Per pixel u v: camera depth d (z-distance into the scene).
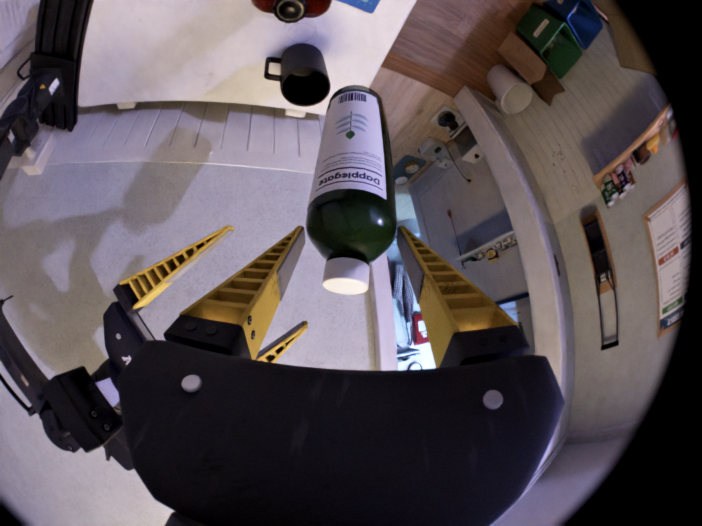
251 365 0.061
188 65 0.399
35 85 0.224
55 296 0.324
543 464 0.302
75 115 0.421
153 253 0.414
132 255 0.402
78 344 0.308
